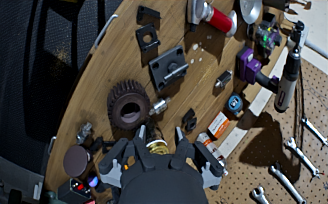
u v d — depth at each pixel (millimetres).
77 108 259
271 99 442
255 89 508
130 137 375
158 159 136
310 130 288
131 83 270
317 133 256
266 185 346
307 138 289
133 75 289
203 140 522
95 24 882
